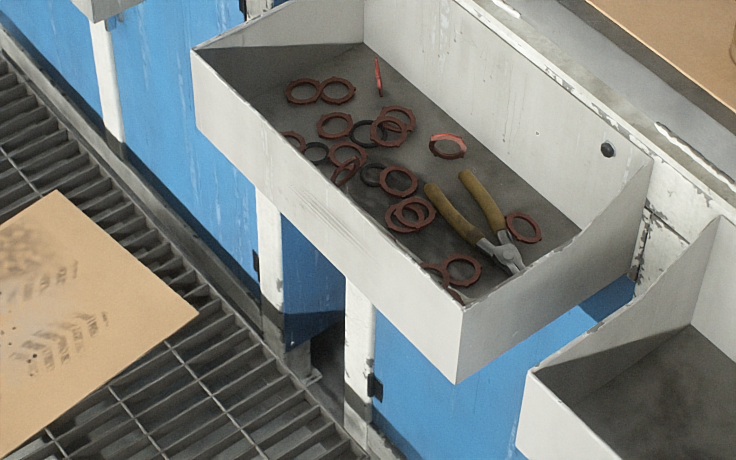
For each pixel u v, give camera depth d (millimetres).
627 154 1338
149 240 2262
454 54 1496
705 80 1282
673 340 1364
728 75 1287
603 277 1393
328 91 1580
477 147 1527
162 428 2020
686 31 1325
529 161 1475
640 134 1313
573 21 1350
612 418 1306
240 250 2256
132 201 2297
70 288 2171
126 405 2042
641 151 1319
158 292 2169
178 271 2235
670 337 1366
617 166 1359
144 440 2009
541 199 1480
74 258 2210
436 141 1493
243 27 1489
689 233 1321
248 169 1484
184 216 2385
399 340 1942
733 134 1242
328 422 2050
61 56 2519
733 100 1266
